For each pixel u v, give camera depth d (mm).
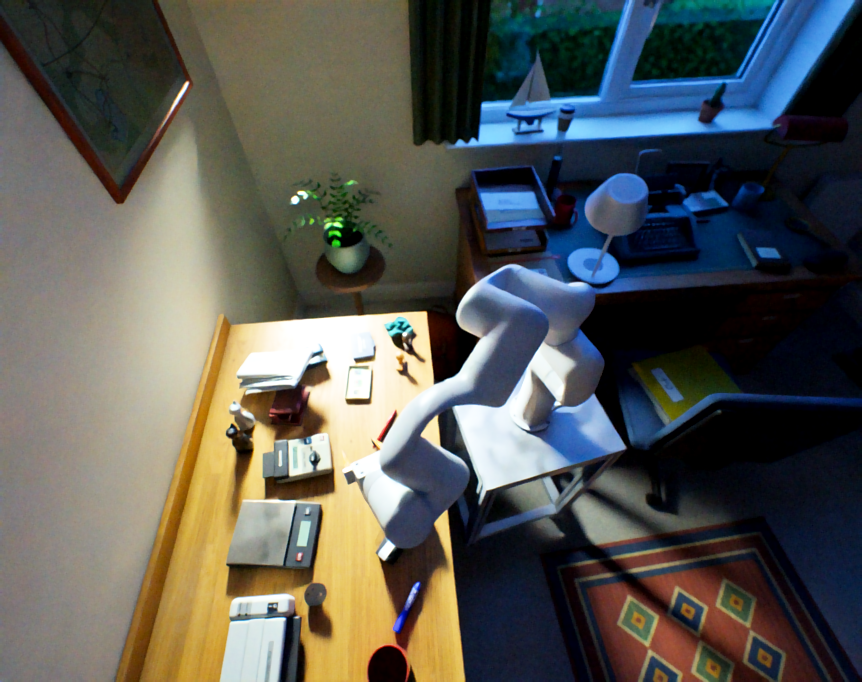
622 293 1515
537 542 1699
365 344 1352
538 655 1480
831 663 1448
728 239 1668
